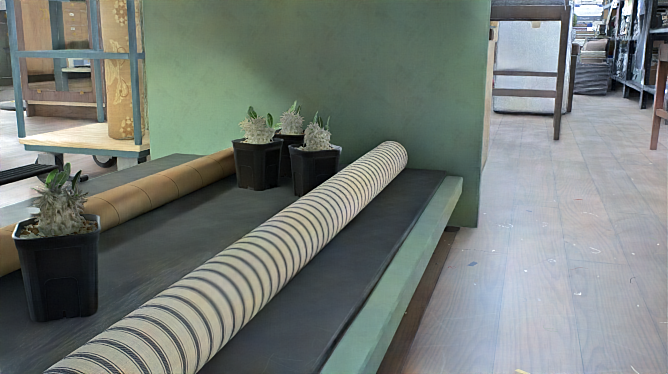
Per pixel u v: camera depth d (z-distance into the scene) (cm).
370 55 156.8
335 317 73.7
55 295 71.4
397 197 130.0
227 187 137.4
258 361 63.5
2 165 236.9
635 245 150.2
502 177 223.7
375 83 157.9
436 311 112.8
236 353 65.1
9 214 115.0
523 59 418.5
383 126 159.5
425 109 155.7
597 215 175.9
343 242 100.9
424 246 103.2
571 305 115.8
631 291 122.5
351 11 155.9
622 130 344.9
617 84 715.9
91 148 194.0
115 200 105.4
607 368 93.6
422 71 154.0
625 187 210.0
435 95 154.3
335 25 157.8
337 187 104.2
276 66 164.3
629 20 548.7
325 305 77.0
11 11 191.3
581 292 121.8
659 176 227.6
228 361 63.4
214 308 60.5
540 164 247.8
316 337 68.7
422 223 116.1
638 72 503.9
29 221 75.9
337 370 64.3
